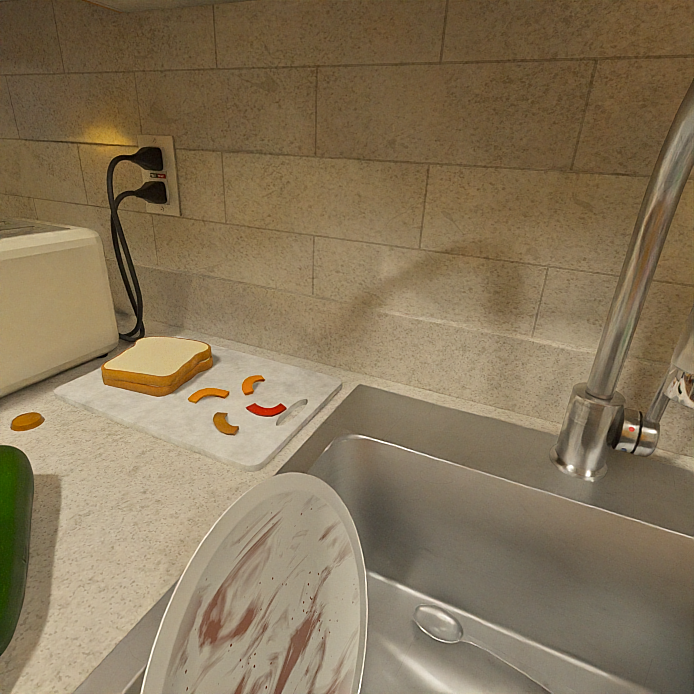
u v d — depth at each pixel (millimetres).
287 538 383
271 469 437
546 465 460
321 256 610
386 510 512
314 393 560
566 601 449
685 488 437
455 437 498
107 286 607
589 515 411
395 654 463
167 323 769
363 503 519
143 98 645
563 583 444
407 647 470
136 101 652
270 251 643
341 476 499
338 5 492
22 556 303
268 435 474
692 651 410
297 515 388
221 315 709
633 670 441
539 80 439
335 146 549
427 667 452
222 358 639
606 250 465
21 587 285
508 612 483
